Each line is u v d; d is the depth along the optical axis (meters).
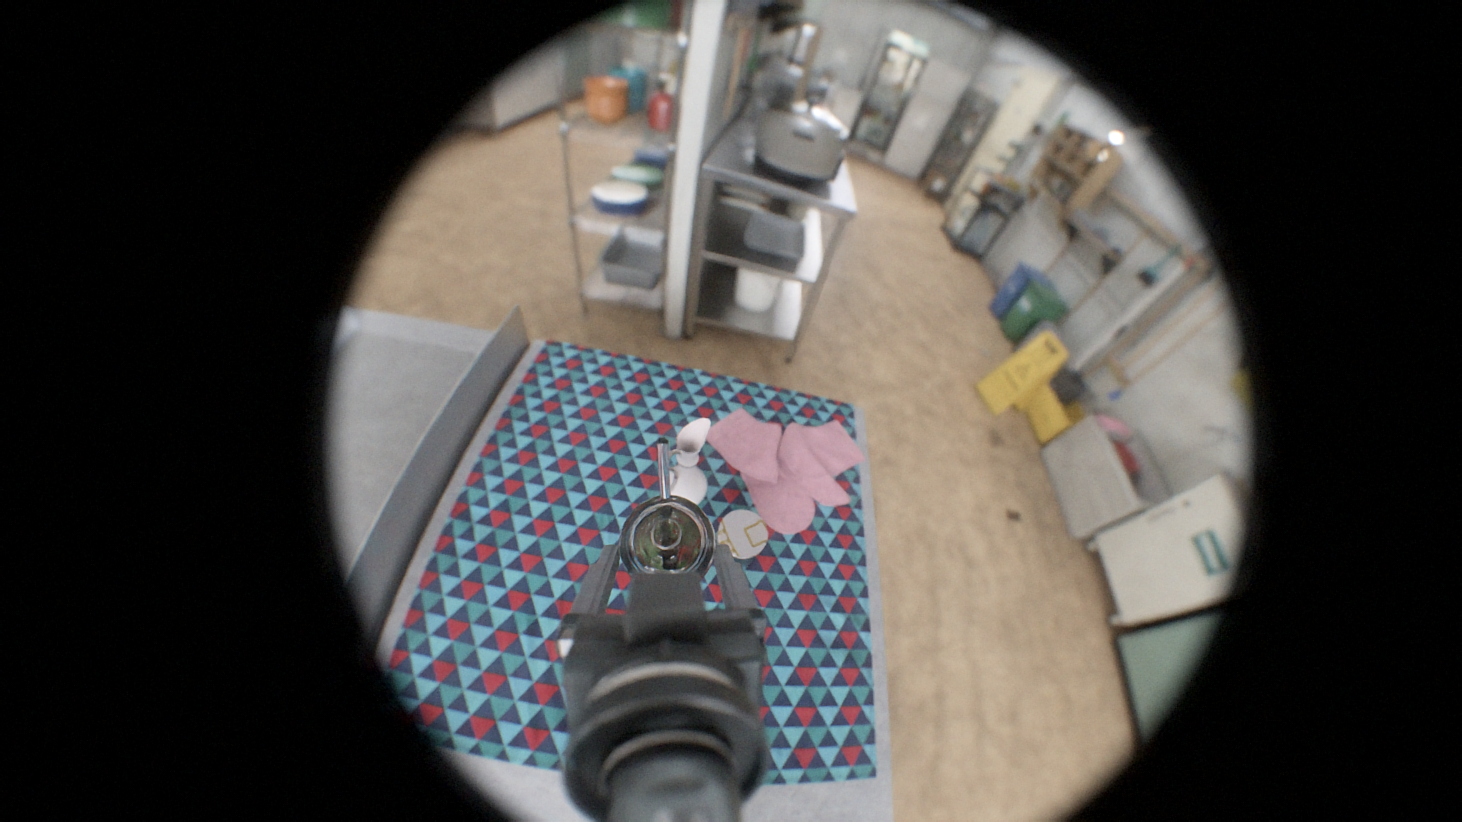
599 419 0.509
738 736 0.110
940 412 2.168
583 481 0.453
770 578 0.457
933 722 1.187
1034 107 3.189
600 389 0.536
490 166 2.409
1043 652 1.464
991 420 2.292
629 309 1.896
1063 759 1.199
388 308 1.439
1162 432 1.885
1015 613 1.541
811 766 0.348
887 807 0.339
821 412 0.641
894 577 1.481
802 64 3.090
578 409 0.507
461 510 0.382
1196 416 1.687
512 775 0.266
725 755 0.128
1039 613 1.577
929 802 1.023
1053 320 2.793
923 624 1.398
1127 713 1.383
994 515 1.838
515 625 0.341
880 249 3.286
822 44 4.446
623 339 1.767
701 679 0.108
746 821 0.303
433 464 0.371
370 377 0.423
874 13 4.041
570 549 0.403
